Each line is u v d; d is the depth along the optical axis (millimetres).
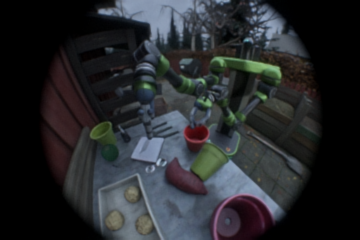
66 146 229
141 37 610
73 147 252
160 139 423
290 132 960
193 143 330
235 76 752
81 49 323
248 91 743
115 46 1017
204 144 336
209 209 211
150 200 237
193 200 238
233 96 867
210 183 279
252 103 575
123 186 263
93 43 345
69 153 232
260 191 223
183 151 396
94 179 266
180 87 402
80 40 295
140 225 147
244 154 1175
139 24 387
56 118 202
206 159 270
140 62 203
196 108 399
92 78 614
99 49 926
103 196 209
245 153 1185
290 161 913
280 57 1499
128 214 192
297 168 790
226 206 198
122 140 448
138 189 238
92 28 368
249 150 1216
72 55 300
